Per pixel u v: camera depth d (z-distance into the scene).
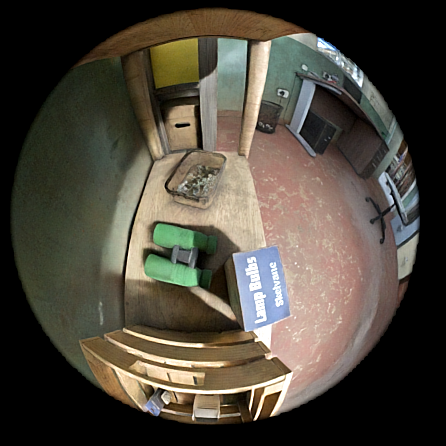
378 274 0.313
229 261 0.186
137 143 0.417
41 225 0.064
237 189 0.390
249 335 0.170
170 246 0.270
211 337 0.178
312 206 0.605
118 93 0.197
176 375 0.127
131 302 0.230
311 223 0.555
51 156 0.068
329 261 0.453
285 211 0.586
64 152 0.104
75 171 0.154
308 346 0.255
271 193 0.637
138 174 0.464
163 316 0.224
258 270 0.152
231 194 0.380
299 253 0.486
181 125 0.825
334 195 0.658
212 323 0.222
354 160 0.857
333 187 0.696
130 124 0.334
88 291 0.167
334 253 0.469
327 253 0.474
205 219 0.341
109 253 0.288
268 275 0.148
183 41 0.125
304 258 0.473
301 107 0.757
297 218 0.568
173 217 0.344
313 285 0.410
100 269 0.236
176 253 0.258
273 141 0.910
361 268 0.393
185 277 0.230
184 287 0.261
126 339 0.110
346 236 0.509
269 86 0.771
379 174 0.837
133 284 0.254
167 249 0.302
